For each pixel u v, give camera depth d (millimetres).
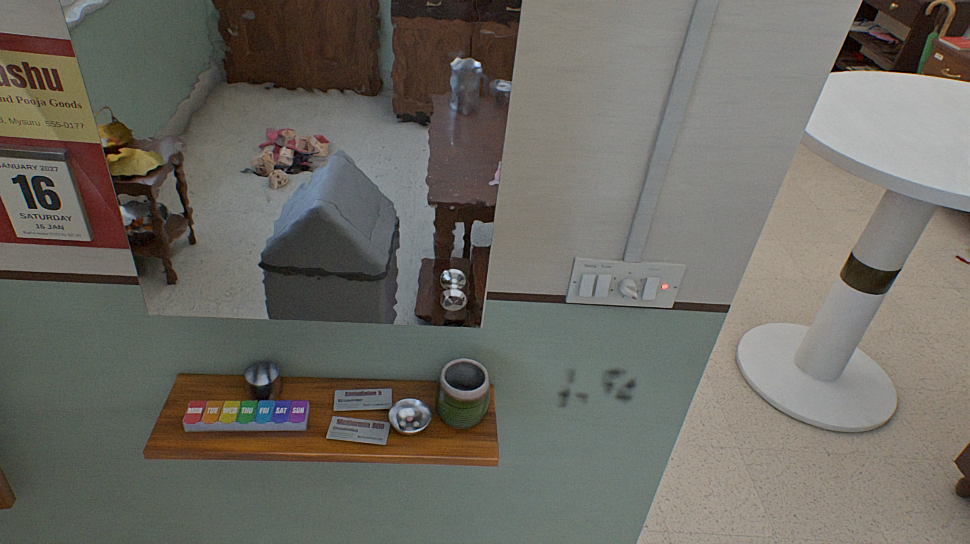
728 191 992
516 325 1141
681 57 862
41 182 945
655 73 884
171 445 1069
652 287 1078
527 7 831
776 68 885
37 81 874
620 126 927
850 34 4803
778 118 926
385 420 1135
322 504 1427
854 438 2531
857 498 2325
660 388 1238
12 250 1030
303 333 1141
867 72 2487
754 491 2307
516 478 1390
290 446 1081
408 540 1512
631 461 1362
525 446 1330
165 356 1165
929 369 2864
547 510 1456
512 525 1487
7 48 850
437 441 1110
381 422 1125
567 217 1013
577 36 853
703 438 2466
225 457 1071
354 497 1416
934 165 1922
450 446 1104
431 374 1207
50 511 1410
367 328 1138
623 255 1052
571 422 1290
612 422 1292
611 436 1316
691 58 861
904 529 2251
